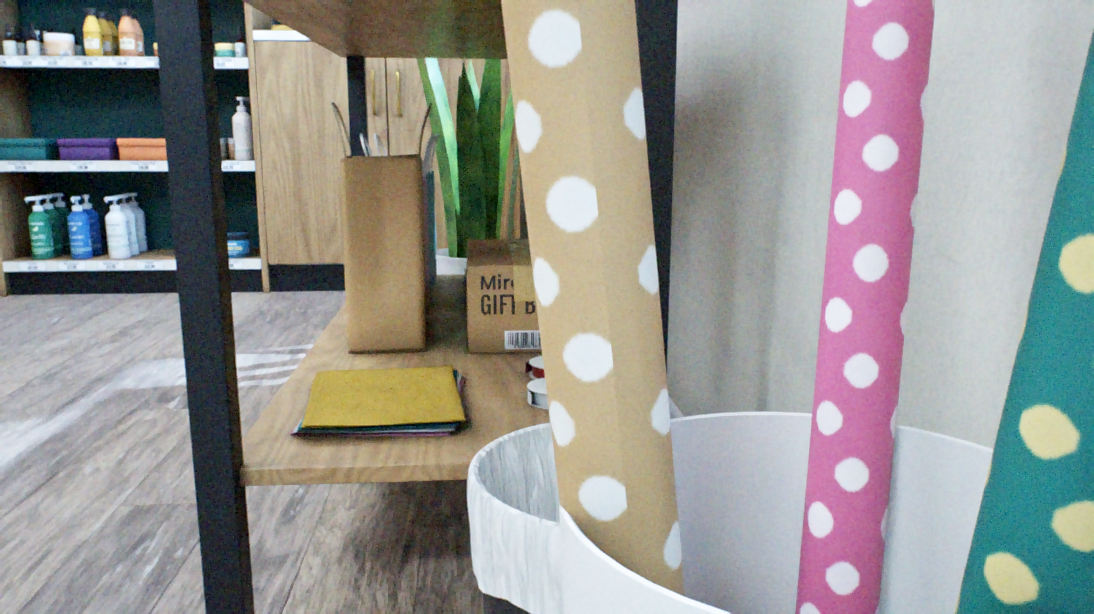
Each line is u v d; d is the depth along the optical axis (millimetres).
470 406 1114
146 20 3199
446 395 1095
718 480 513
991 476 312
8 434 1661
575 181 333
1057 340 282
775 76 917
